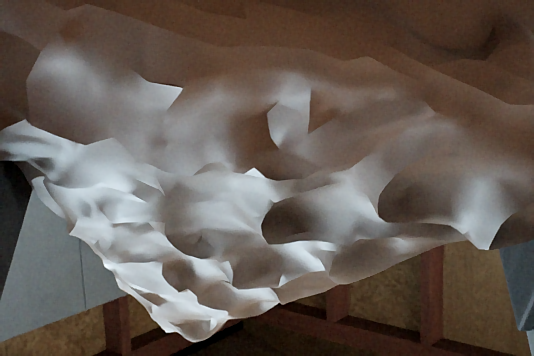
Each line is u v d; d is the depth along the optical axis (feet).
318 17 0.251
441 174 0.293
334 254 0.348
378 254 0.358
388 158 0.285
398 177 0.290
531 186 0.284
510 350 8.472
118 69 0.255
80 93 0.271
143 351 9.027
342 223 0.336
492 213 0.298
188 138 0.283
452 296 8.793
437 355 8.704
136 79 0.254
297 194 0.315
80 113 0.279
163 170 0.298
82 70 0.262
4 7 0.247
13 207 0.369
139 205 0.341
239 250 0.374
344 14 0.254
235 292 0.430
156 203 0.339
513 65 0.265
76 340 8.642
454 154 0.279
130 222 0.367
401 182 0.295
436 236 0.332
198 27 0.245
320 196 0.328
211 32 0.246
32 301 6.008
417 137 0.274
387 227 0.329
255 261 0.382
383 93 0.261
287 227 0.342
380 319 9.451
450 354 8.599
